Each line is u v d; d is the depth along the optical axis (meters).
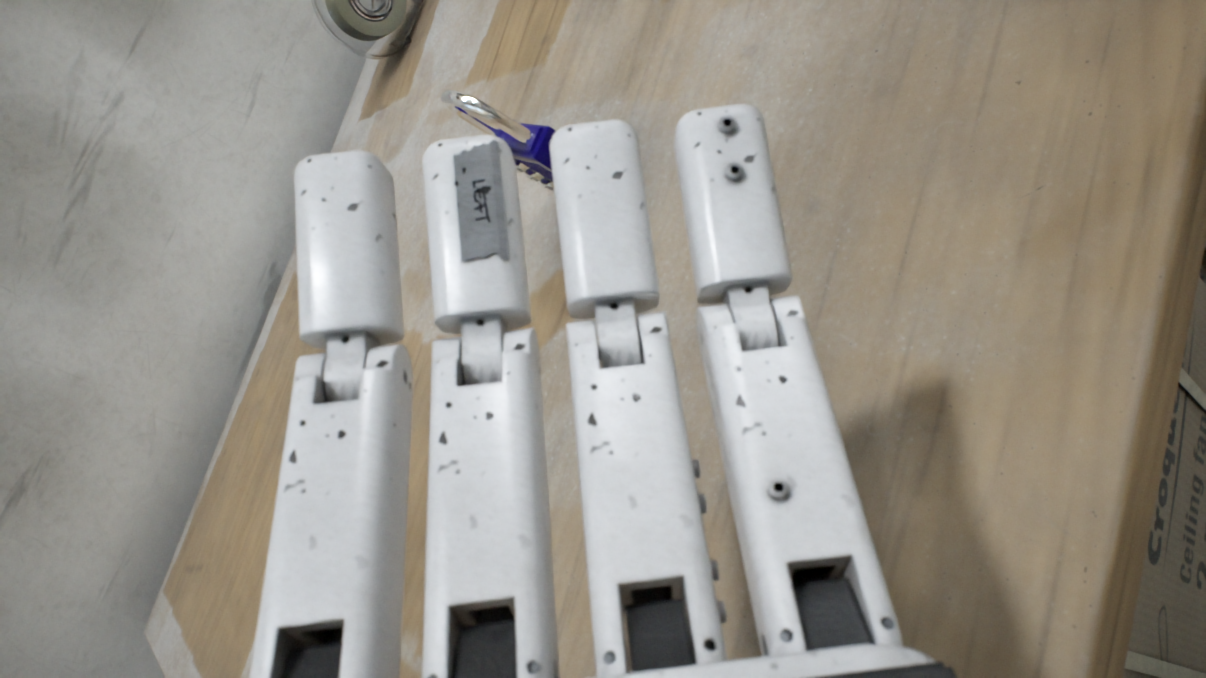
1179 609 0.617
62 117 0.562
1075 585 0.158
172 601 0.570
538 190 0.374
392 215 0.124
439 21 0.564
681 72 0.319
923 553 0.182
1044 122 0.196
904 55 0.236
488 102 0.452
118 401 0.595
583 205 0.117
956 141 0.212
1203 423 0.650
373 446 0.104
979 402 0.184
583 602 0.259
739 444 0.101
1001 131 0.204
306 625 0.092
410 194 0.494
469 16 0.522
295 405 0.109
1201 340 0.640
